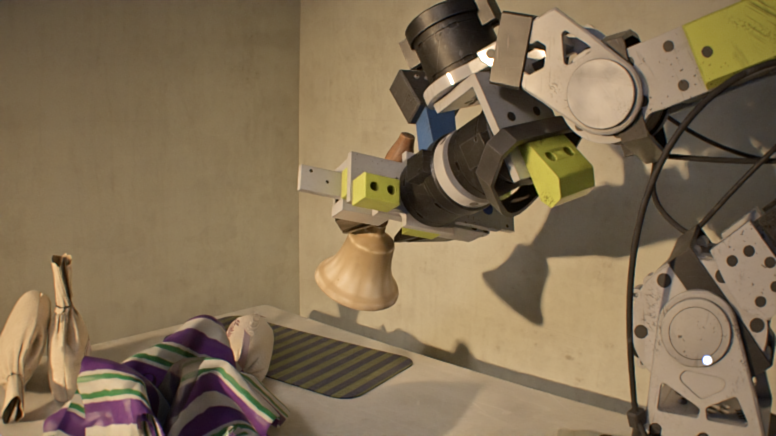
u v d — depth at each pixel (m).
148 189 0.845
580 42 0.444
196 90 0.881
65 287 0.617
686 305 0.357
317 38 0.979
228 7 0.900
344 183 0.511
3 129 0.688
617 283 0.709
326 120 0.985
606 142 0.382
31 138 0.716
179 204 0.884
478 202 0.470
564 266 0.751
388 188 0.495
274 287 1.030
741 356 0.344
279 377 0.683
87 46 0.753
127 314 0.841
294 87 1.011
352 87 0.942
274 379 0.681
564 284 0.754
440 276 0.875
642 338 0.383
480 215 0.549
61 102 0.738
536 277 0.778
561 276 0.755
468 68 0.424
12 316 0.601
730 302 0.352
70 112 0.749
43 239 0.742
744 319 0.348
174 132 0.864
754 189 0.598
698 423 0.362
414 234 0.532
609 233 0.710
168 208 0.872
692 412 0.386
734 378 0.348
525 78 0.397
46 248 0.746
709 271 0.357
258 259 1.000
